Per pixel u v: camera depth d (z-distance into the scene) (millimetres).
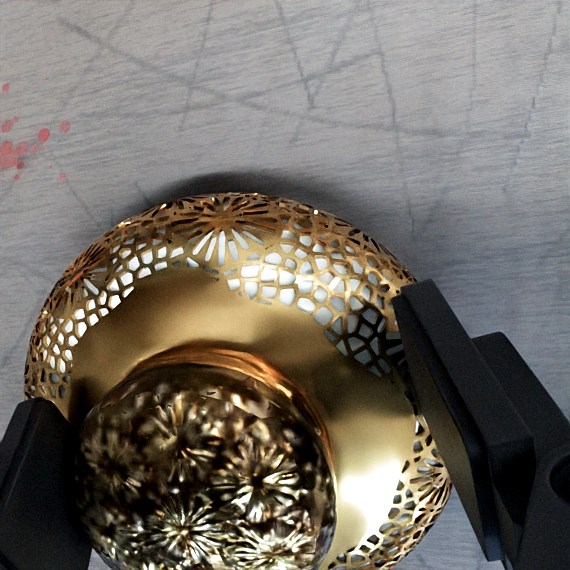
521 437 64
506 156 129
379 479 113
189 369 101
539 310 138
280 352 109
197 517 97
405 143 134
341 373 108
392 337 109
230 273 112
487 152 130
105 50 148
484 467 69
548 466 62
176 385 98
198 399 96
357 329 107
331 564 125
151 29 143
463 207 135
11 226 174
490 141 129
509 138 128
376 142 136
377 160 137
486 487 71
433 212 137
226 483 94
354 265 111
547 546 56
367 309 108
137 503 101
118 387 105
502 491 68
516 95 125
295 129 141
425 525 120
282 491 94
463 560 166
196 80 144
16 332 187
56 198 166
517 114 126
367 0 127
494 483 69
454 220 137
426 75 129
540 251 133
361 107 135
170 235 116
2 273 181
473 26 123
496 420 67
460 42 125
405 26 127
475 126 129
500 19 121
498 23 122
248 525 96
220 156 148
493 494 72
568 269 133
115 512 104
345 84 134
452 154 132
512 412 67
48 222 170
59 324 129
